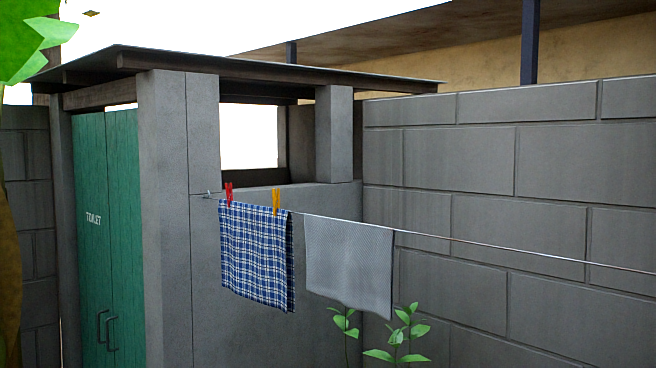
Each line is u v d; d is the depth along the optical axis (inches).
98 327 84.26
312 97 108.08
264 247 55.85
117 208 79.28
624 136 55.21
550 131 61.11
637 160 54.43
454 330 73.16
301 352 79.12
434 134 73.64
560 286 61.37
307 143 123.46
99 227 86.26
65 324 98.32
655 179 53.34
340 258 47.20
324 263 48.75
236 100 119.80
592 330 59.03
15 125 94.01
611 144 56.20
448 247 73.01
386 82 89.38
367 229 44.18
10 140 93.62
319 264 49.11
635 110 54.28
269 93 100.94
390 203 80.85
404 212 78.81
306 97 107.03
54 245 99.40
